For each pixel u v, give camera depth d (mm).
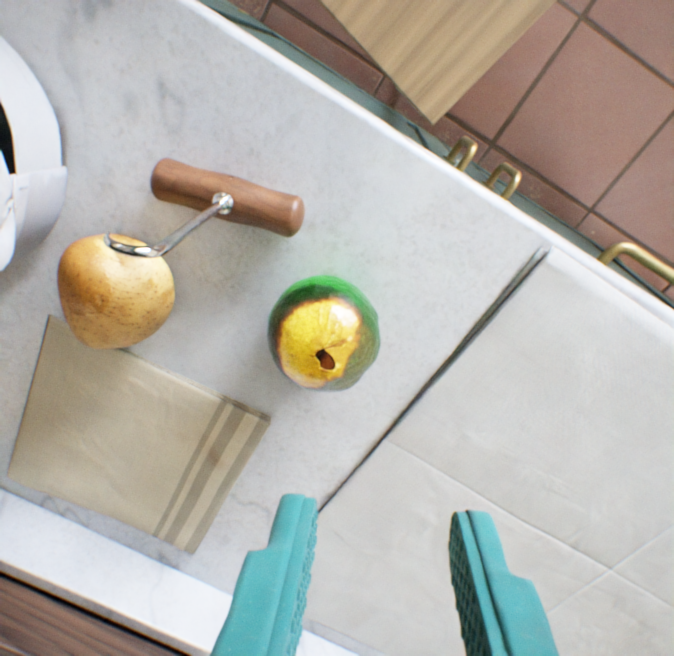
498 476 412
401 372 385
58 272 316
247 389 406
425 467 416
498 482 415
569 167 1166
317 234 343
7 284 386
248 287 366
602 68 1072
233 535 484
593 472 400
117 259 319
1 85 278
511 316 348
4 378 427
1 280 385
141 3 292
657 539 424
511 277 342
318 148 318
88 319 322
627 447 386
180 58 303
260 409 414
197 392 406
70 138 331
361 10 358
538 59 1077
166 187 312
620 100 1095
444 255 340
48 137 313
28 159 299
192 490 457
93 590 459
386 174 321
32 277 381
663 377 355
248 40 296
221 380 405
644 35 1039
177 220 349
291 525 129
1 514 468
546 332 349
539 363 360
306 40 1106
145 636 492
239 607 104
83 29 301
